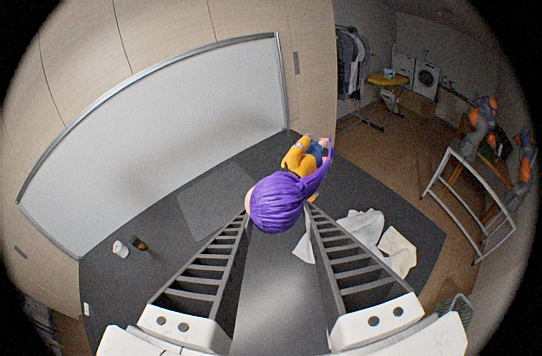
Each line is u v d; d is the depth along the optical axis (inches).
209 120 34.40
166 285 2.45
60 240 20.13
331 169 34.88
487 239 25.29
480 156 30.74
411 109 114.87
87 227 25.89
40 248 15.27
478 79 41.60
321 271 3.03
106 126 21.36
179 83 26.25
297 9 29.30
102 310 17.28
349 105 105.83
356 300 2.12
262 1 24.49
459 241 38.35
